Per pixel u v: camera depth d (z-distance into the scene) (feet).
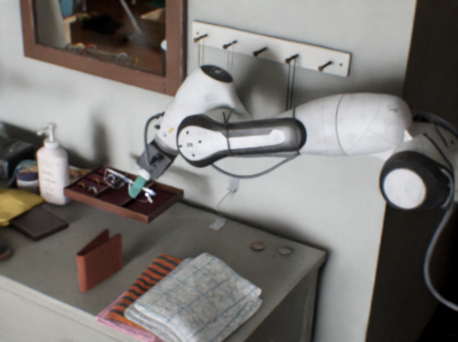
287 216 6.066
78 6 6.306
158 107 6.327
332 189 5.756
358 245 5.824
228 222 6.204
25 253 5.717
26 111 7.166
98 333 5.211
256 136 4.578
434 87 5.878
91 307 5.180
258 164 6.022
